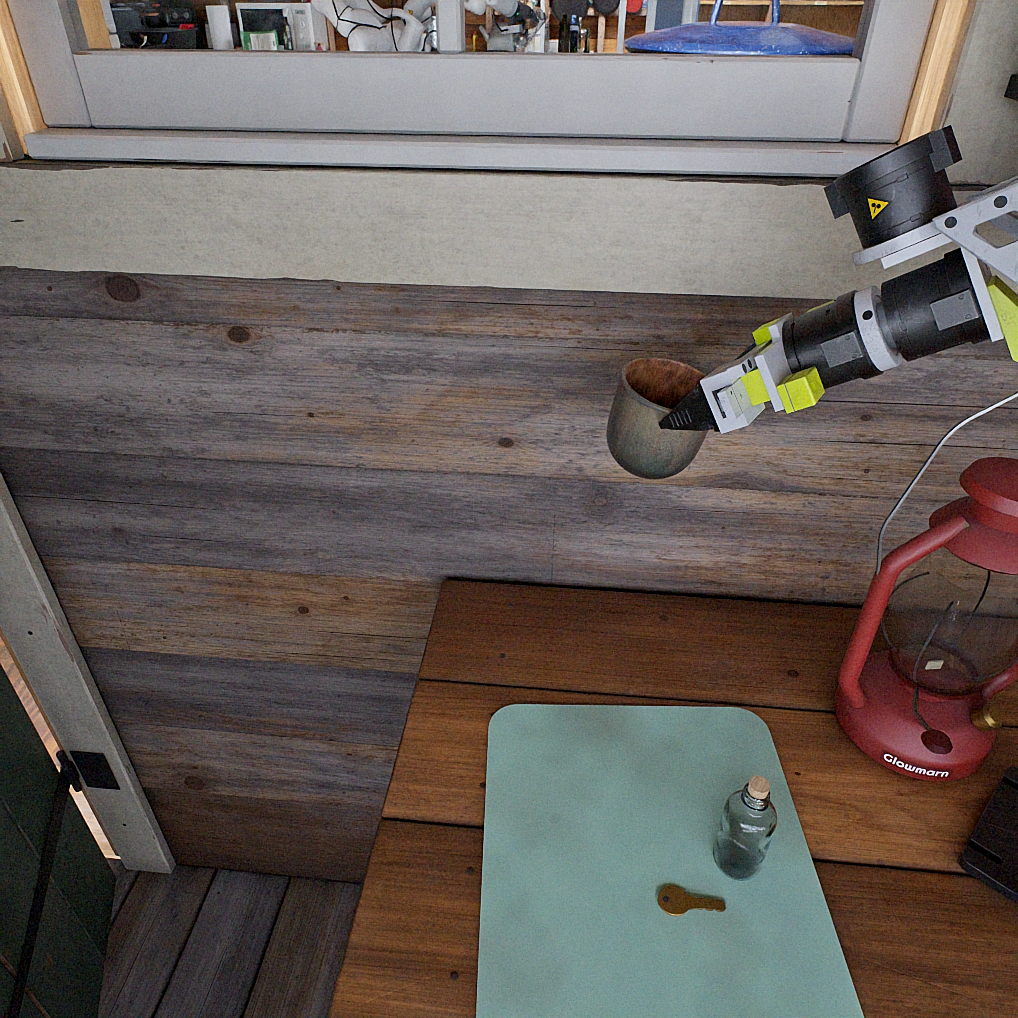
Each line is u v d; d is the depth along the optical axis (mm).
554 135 656
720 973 551
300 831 1300
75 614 1045
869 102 616
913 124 609
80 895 1186
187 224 693
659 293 708
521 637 835
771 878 609
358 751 1159
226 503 908
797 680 784
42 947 1031
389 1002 537
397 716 1098
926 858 626
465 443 823
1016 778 676
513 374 775
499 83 636
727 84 619
